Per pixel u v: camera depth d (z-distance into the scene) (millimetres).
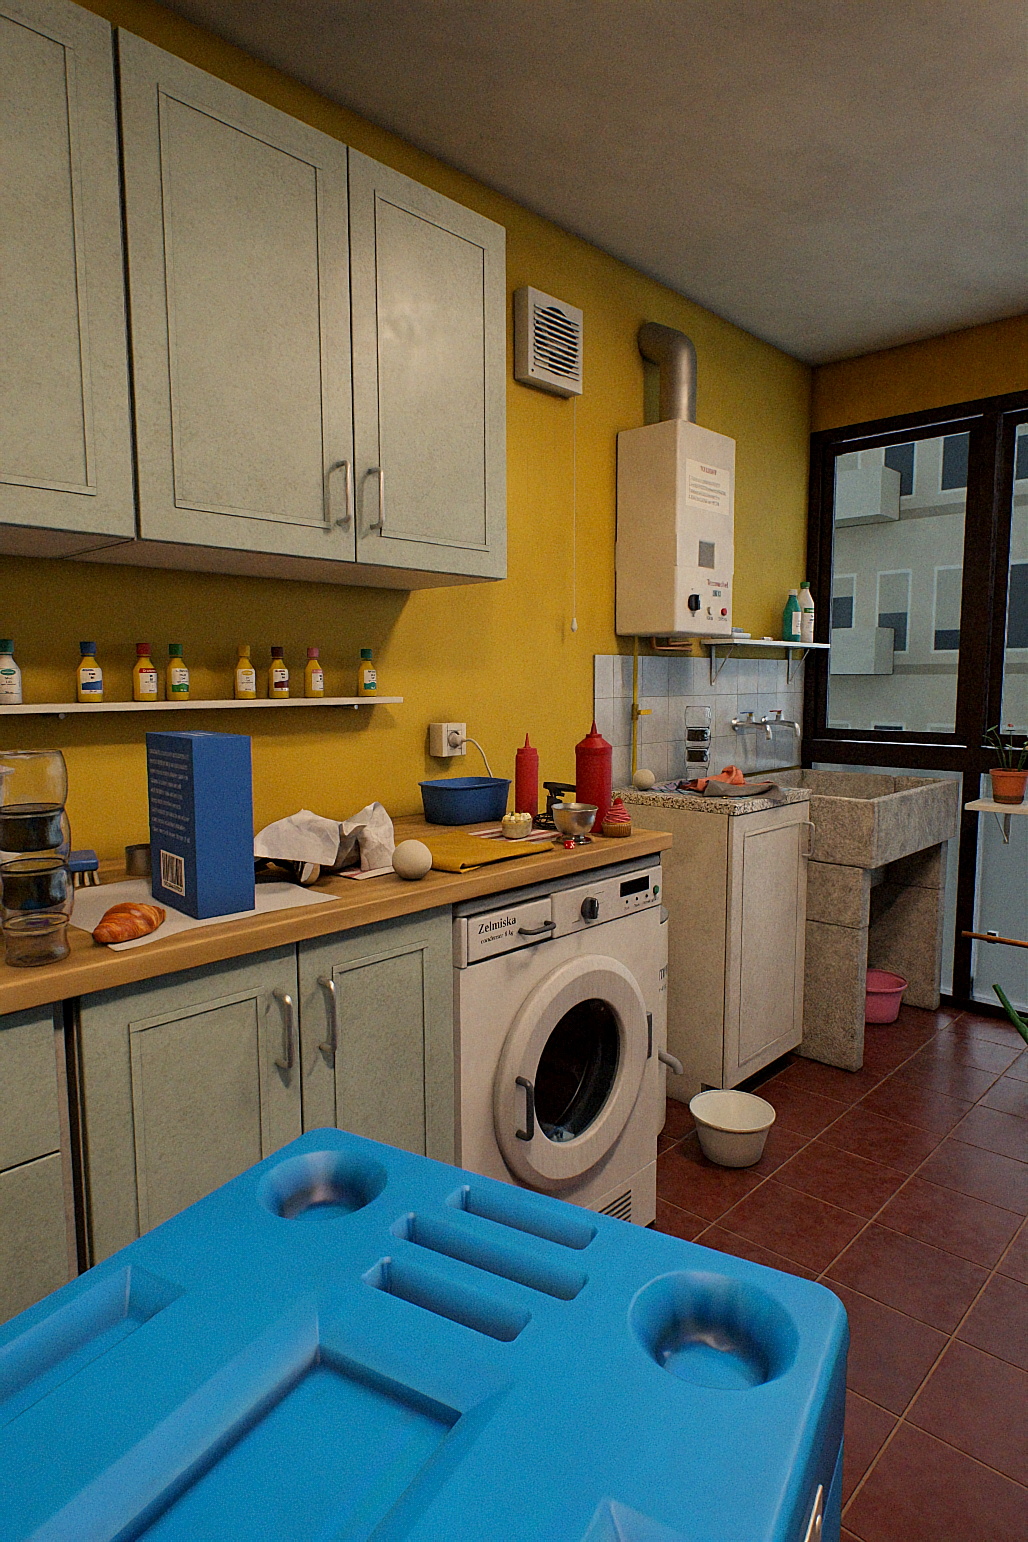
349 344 1586
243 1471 579
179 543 1394
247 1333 659
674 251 2563
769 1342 675
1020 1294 1784
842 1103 2586
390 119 1954
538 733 2502
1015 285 2793
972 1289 1799
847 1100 2604
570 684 2588
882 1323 1705
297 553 1539
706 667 3101
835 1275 1842
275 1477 574
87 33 1240
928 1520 1307
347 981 1333
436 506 1758
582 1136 1759
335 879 1476
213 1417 596
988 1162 2269
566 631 2559
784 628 3390
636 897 1858
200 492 1405
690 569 2601
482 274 1803
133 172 1298
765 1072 2791
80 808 1615
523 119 1955
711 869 2467
